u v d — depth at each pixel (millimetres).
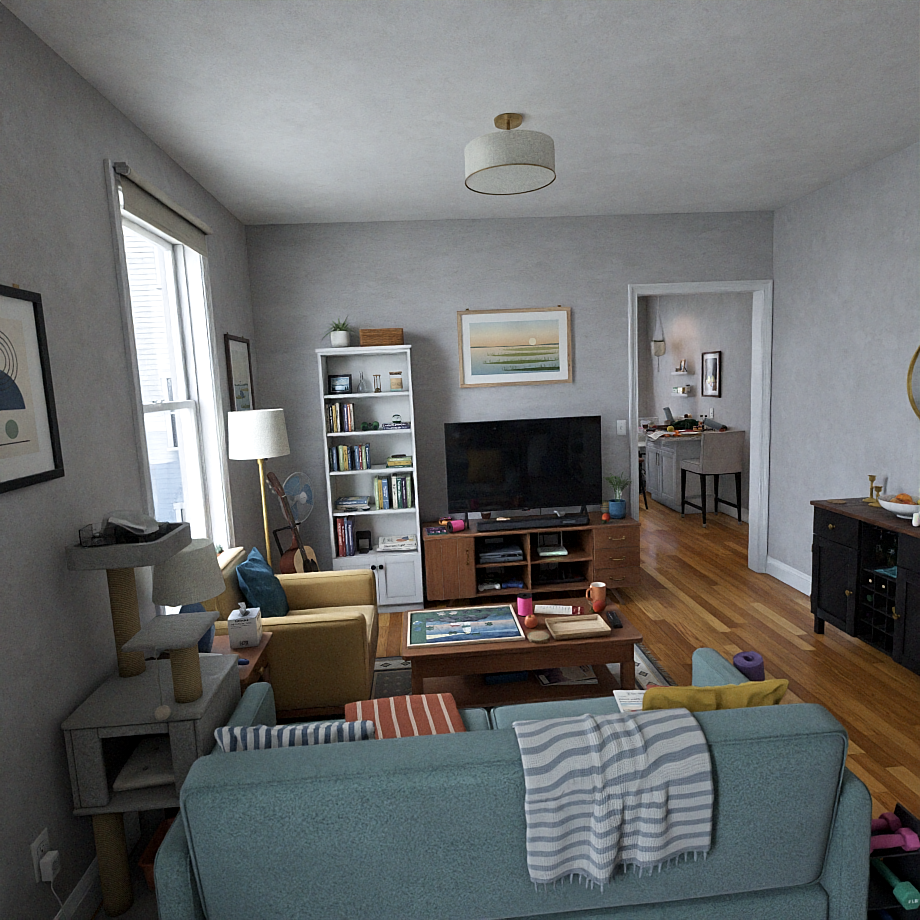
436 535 4004
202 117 2484
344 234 4197
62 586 1846
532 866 1377
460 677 2986
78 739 1735
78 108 2087
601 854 1349
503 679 2903
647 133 2864
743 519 6319
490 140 2480
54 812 1749
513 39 2014
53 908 1721
